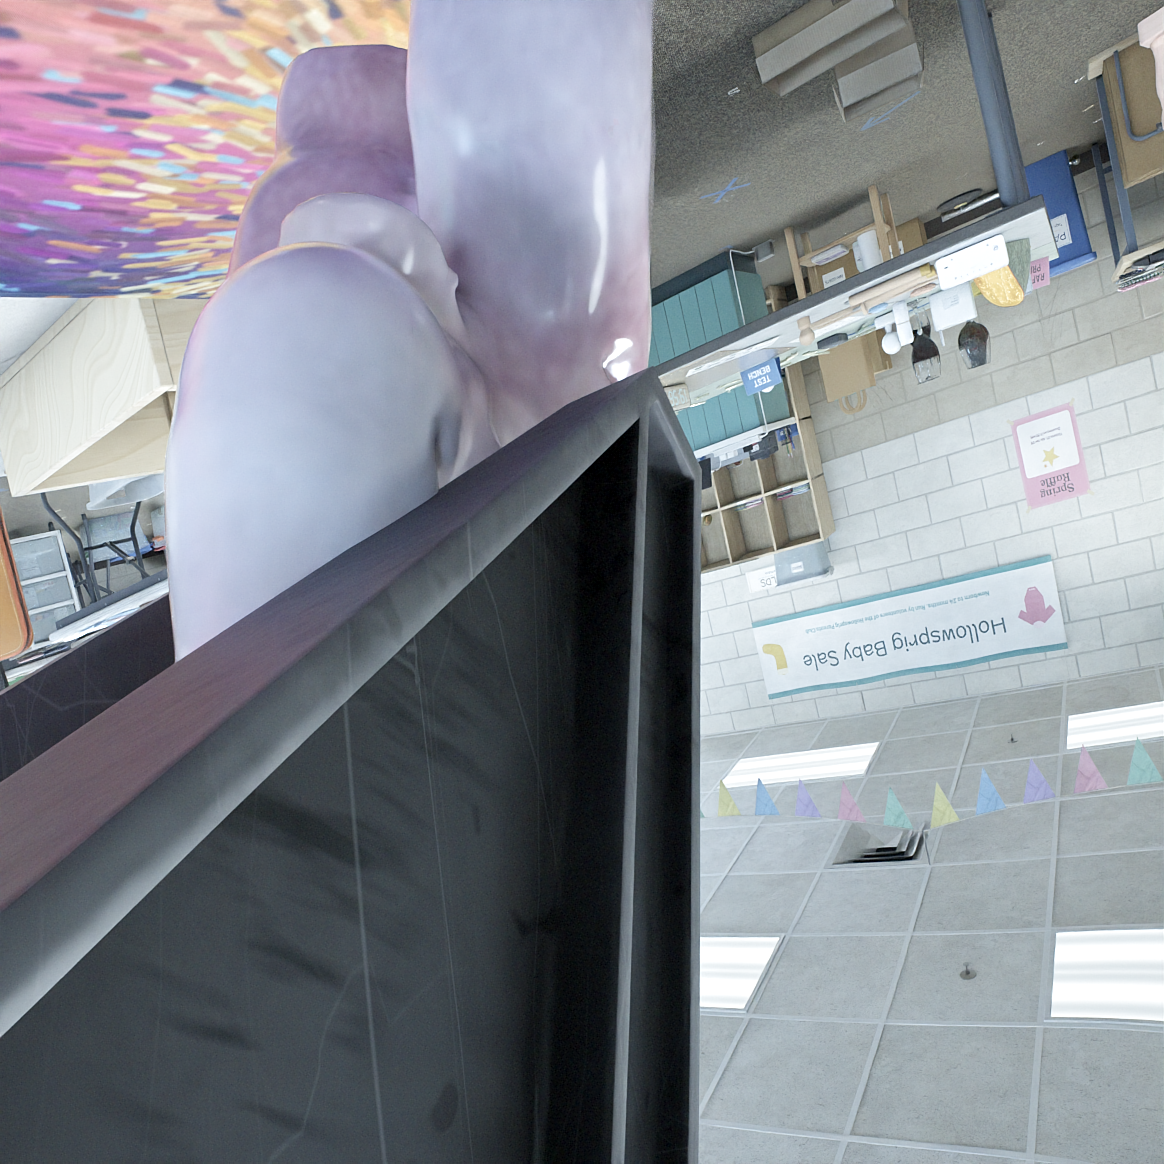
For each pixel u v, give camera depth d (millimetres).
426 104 53
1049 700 5939
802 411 6629
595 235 55
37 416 709
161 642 71
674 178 3439
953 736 5927
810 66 2560
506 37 51
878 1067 3175
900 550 6655
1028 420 6021
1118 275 4887
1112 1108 2635
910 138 3992
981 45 1856
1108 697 5621
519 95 51
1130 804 4273
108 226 455
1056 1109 2698
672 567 54
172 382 616
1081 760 3956
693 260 4867
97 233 458
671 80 2584
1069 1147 2555
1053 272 5377
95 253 479
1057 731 5414
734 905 4711
